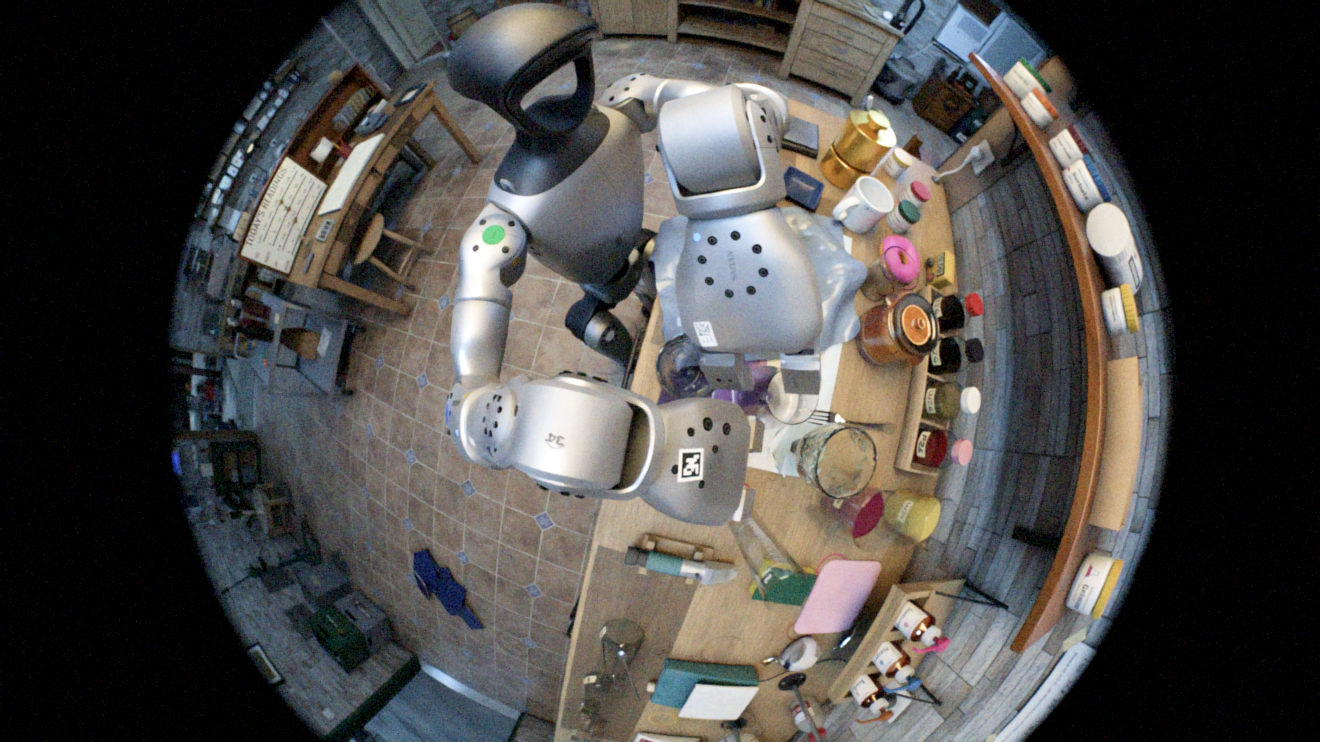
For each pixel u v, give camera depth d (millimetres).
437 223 1464
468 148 1334
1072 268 183
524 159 266
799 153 533
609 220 378
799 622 458
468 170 1495
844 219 504
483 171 1491
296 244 654
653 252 535
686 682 409
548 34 112
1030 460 266
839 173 487
